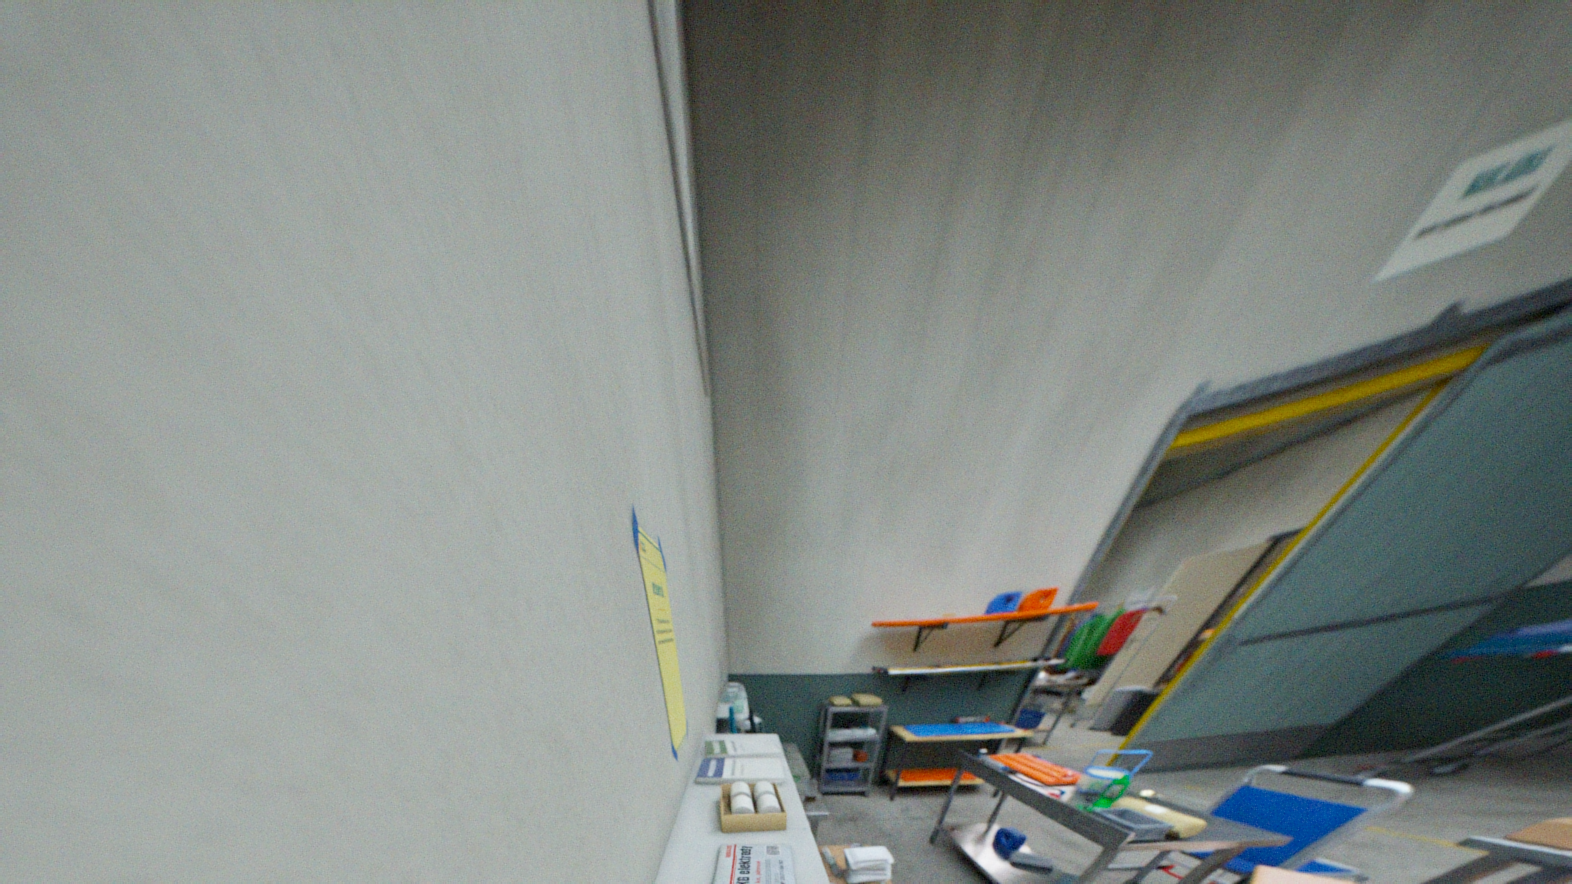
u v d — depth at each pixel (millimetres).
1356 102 2605
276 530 124
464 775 170
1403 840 3206
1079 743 5782
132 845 95
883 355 2665
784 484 2892
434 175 225
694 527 1187
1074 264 2632
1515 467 3420
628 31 795
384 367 170
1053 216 2554
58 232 109
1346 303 2906
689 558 1015
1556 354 3152
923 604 3371
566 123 426
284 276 146
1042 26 2358
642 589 498
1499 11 2592
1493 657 4249
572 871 262
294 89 167
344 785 127
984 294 2621
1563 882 1772
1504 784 3915
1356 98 2601
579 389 359
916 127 2396
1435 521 3517
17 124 110
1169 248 2672
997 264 2586
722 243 2464
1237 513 7249
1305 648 3917
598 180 506
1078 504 3143
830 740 3680
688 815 657
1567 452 3425
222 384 124
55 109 115
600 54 586
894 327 2625
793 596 3257
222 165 140
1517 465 3416
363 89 196
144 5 136
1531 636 3688
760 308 2552
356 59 196
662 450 729
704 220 2436
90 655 95
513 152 311
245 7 160
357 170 182
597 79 557
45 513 96
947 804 2975
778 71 2314
